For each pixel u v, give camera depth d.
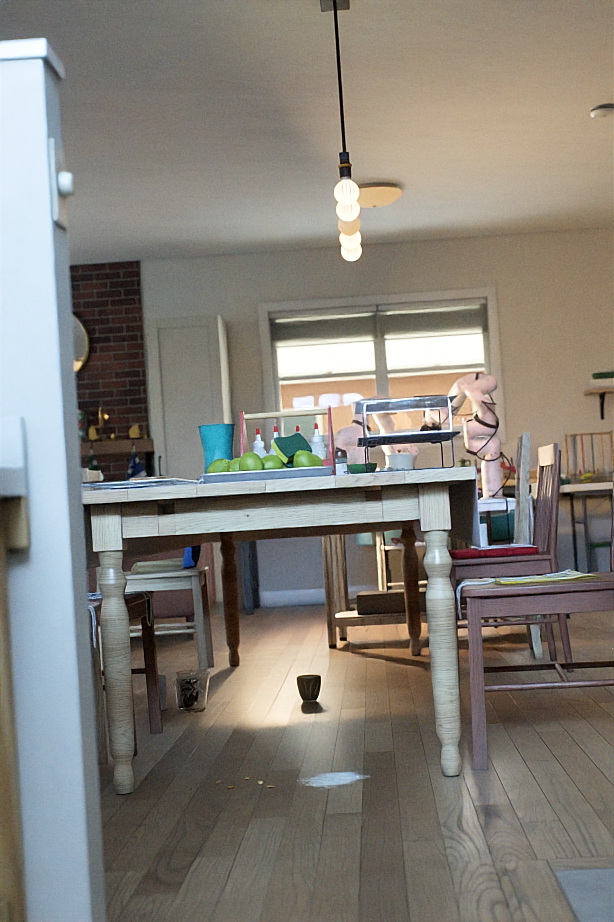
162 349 9.302
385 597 6.584
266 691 5.121
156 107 6.254
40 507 1.833
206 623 6.059
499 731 3.914
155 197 7.993
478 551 5.159
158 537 4.796
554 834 2.685
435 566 3.313
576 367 9.717
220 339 9.338
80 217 8.389
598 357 9.712
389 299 9.788
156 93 6.049
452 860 2.541
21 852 1.778
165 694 4.808
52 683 1.824
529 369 9.732
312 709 4.582
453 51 5.738
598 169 7.998
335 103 6.367
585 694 4.528
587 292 9.731
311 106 6.391
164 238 9.173
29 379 1.840
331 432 3.655
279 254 9.844
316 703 4.718
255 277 9.846
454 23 5.403
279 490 3.272
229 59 5.660
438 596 3.310
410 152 7.340
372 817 2.932
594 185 8.408
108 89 5.950
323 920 2.219
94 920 1.834
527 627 5.983
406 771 3.415
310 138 6.939
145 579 5.696
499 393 9.728
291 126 6.701
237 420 9.816
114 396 9.853
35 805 1.820
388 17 5.290
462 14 5.309
